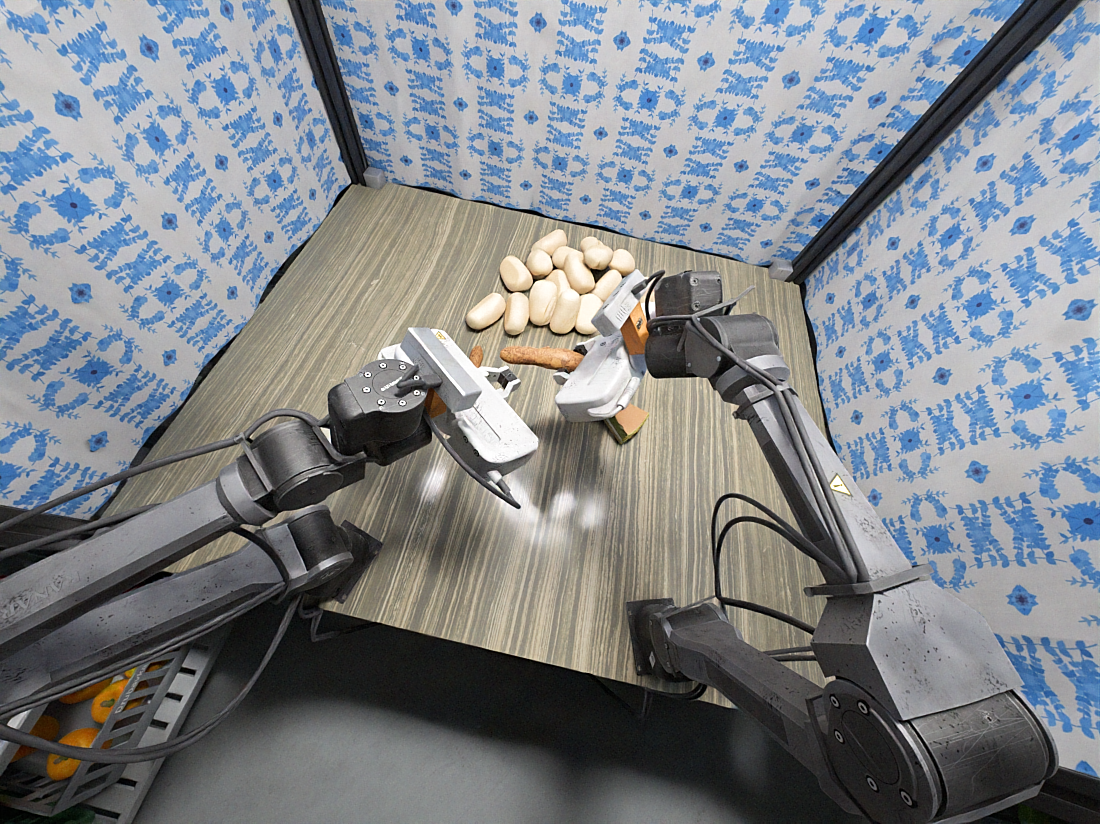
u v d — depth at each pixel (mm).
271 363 730
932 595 220
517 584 591
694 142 791
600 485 680
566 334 834
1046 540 433
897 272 718
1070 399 439
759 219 909
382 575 579
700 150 804
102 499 583
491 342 804
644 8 644
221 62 606
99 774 804
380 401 301
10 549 248
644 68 713
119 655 330
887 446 655
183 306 641
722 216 918
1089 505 406
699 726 1163
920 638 208
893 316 693
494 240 952
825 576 248
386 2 704
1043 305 484
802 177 806
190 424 659
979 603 472
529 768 1079
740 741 1156
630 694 1184
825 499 250
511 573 598
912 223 704
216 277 678
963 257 594
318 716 1087
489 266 908
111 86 485
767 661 354
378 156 961
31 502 502
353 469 334
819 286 919
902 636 208
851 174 790
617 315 393
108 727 799
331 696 1111
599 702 1167
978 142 612
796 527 679
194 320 666
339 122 874
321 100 834
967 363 556
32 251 452
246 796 999
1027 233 517
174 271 608
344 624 1197
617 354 448
